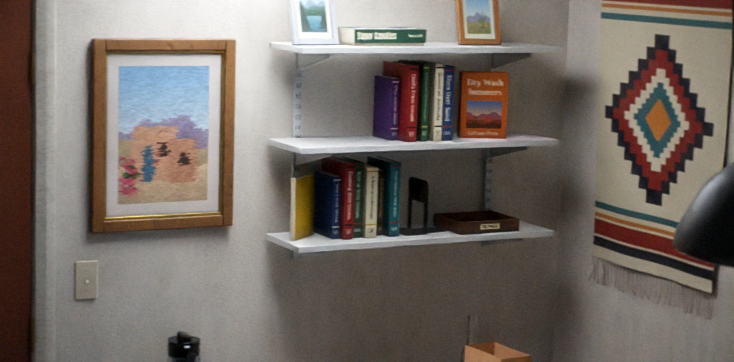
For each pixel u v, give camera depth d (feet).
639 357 16.485
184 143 15.438
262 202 15.966
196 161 15.522
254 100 15.775
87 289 15.207
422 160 16.768
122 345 15.471
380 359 16.855
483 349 15.413
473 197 17.127
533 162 17.429
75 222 15.081
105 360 15.409
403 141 15.904
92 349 15.332
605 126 16.764
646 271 16.246
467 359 15.288
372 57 16.326
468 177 17.063
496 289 17.426
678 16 15.633
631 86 16.345
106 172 15.085
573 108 17.370
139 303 15.495
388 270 16.755
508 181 17.310
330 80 16.137
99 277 15.267
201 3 15.377
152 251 15.485
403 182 16.696
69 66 14.850
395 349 16.925
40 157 14.797
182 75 15.335
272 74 15.828
